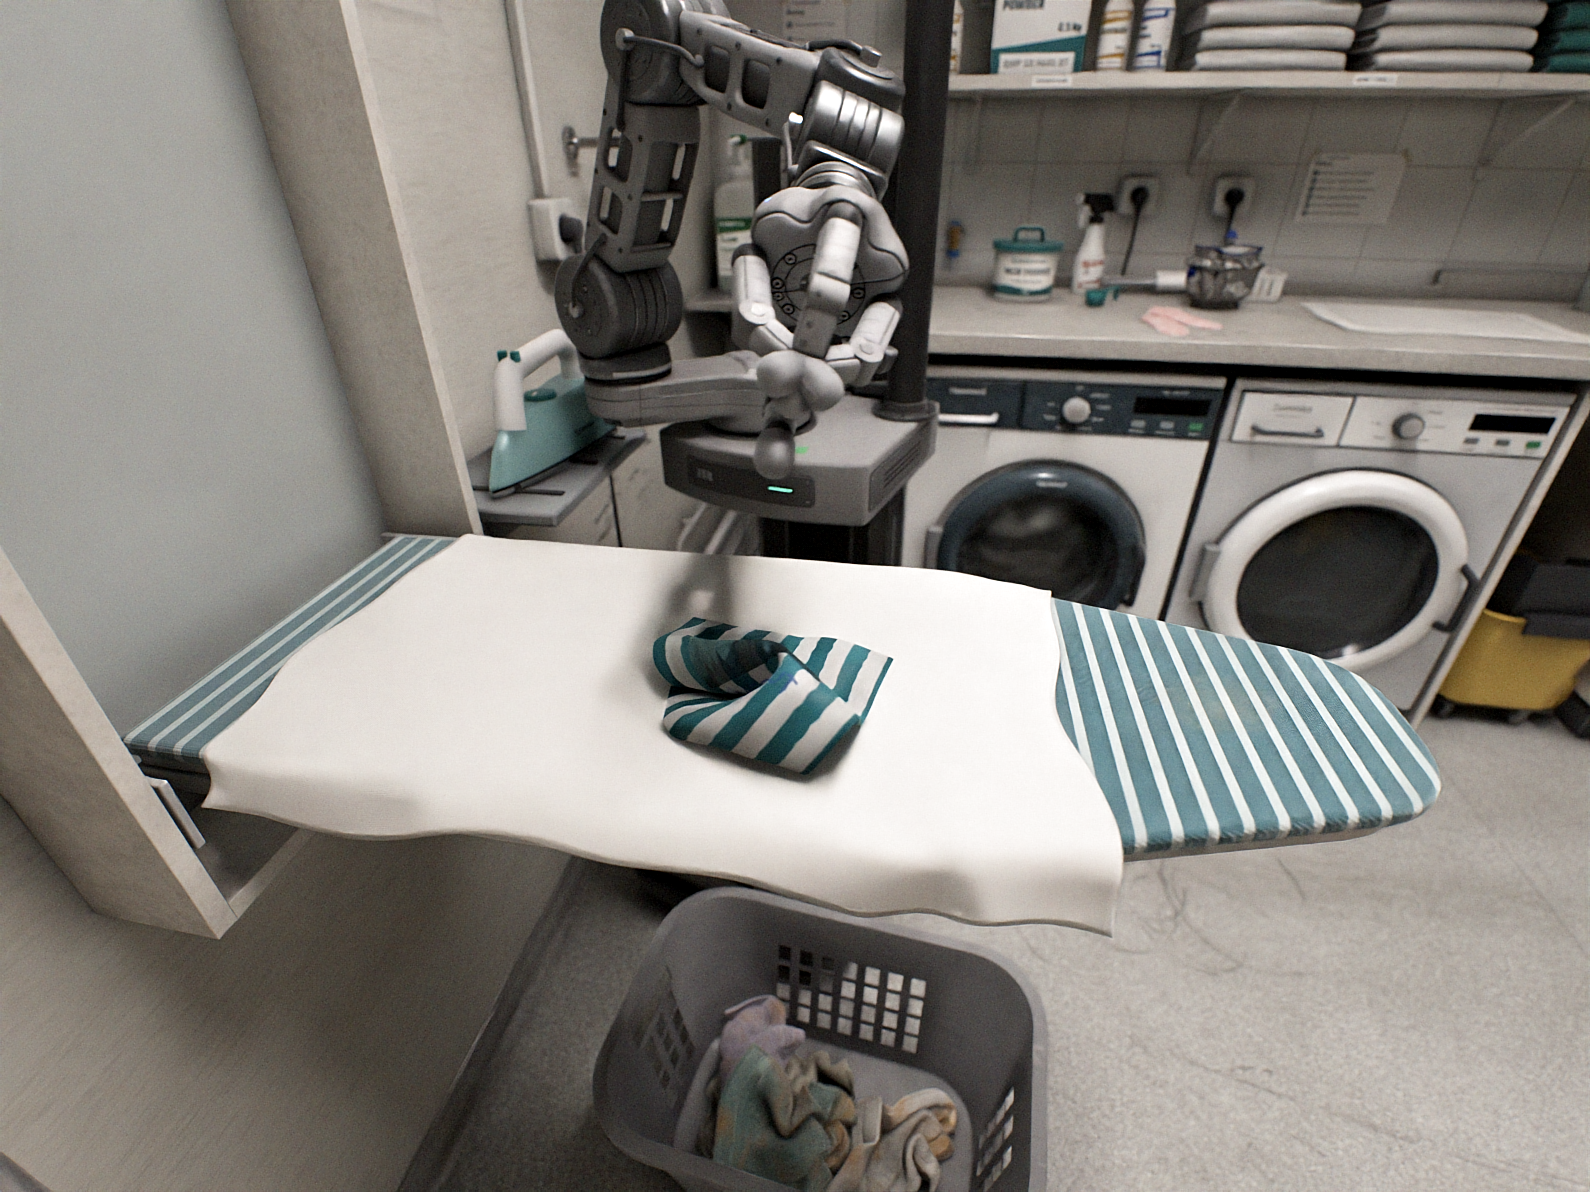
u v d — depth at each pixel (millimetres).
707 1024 1159
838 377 415
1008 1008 998
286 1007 739
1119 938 1325
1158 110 1685
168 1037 612
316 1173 793
